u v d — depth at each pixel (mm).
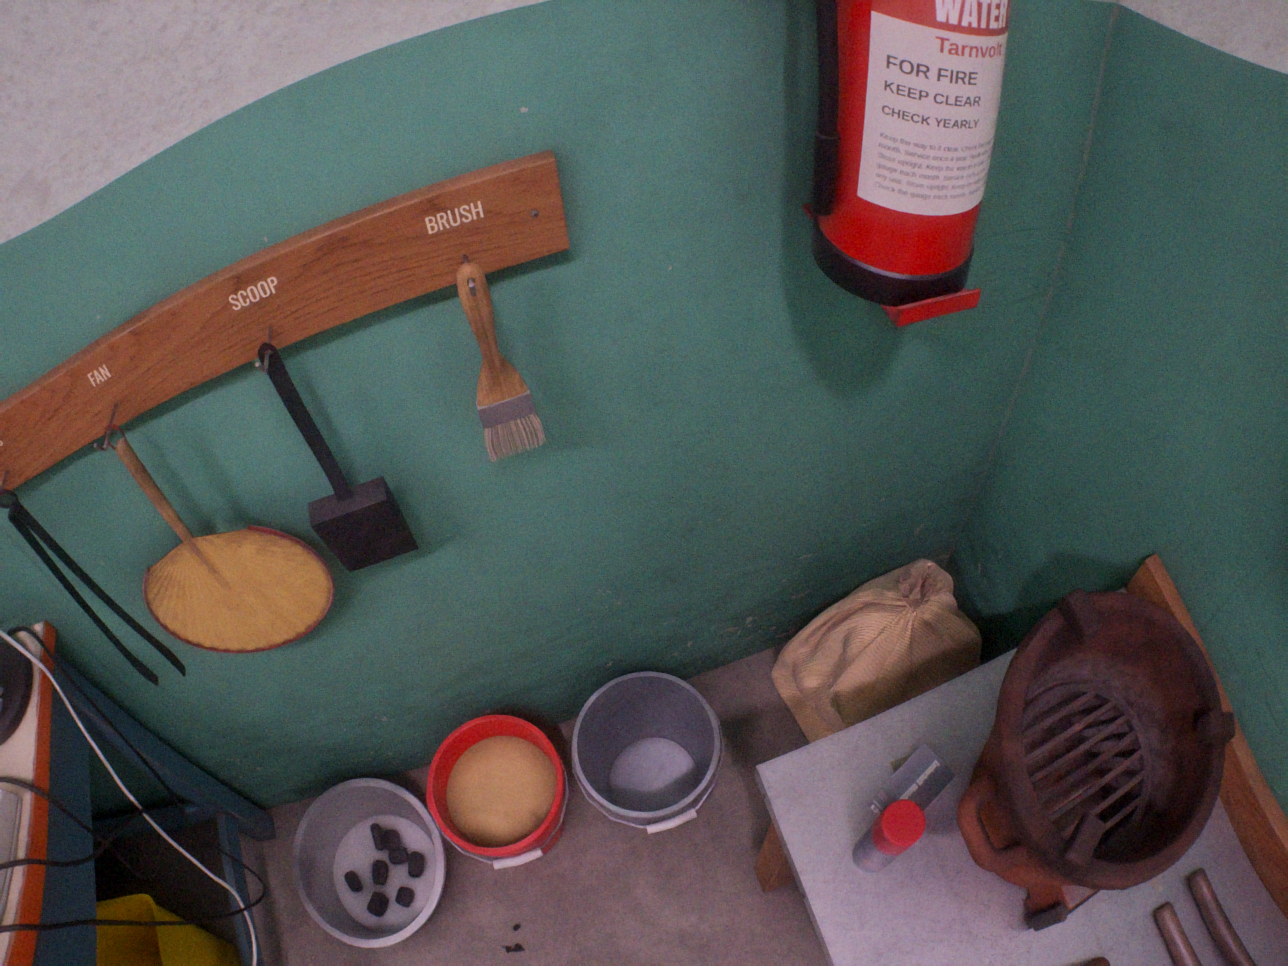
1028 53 599
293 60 426
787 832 769
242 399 644
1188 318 661
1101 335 843
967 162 495
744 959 1164
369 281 587
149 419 609
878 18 418
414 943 1198
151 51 361
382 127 505
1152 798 612
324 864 1250
